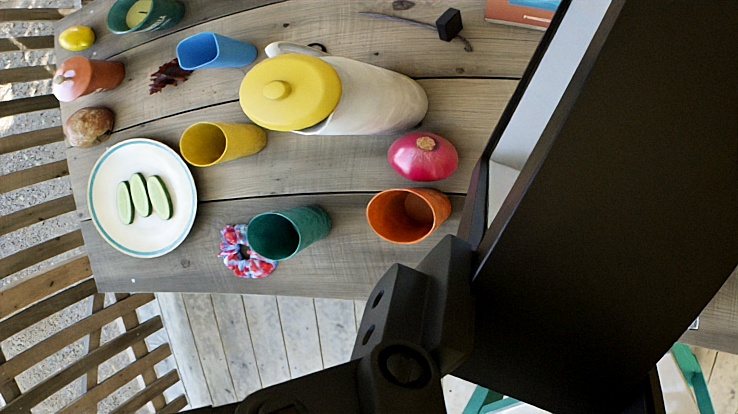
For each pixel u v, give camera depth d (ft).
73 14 1.583
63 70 1.648
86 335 5.372
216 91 1.826
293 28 1.464
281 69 1.019
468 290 0.307
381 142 1.774
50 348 4.823
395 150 1.590
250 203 2.218
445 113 1.576
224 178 2.169
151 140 2.068
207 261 2.557
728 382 3.857
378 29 1.366
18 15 2.362
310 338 5.762
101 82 1.778
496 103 1.461
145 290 2.887
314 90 1.044
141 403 6.309
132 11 1.409
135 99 1.978
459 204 1.842
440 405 0.264
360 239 2.137
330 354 5.795
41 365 8.870
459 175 1.753
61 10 2.727
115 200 2.487
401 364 0.274
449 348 0.276
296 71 1.013
